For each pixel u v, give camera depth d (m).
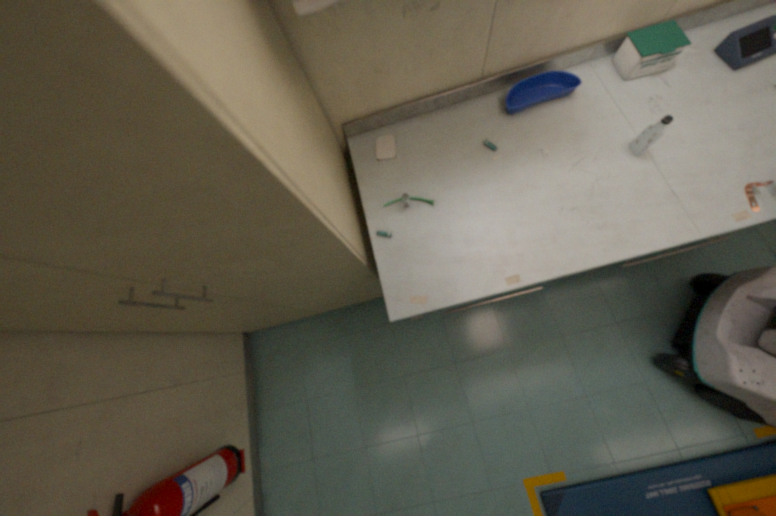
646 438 1.268
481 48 0.818
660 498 1.179
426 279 0.813
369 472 1.401
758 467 1.158
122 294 0.645
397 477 1.375
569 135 0.874
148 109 0.257
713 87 0.845
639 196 0.787
